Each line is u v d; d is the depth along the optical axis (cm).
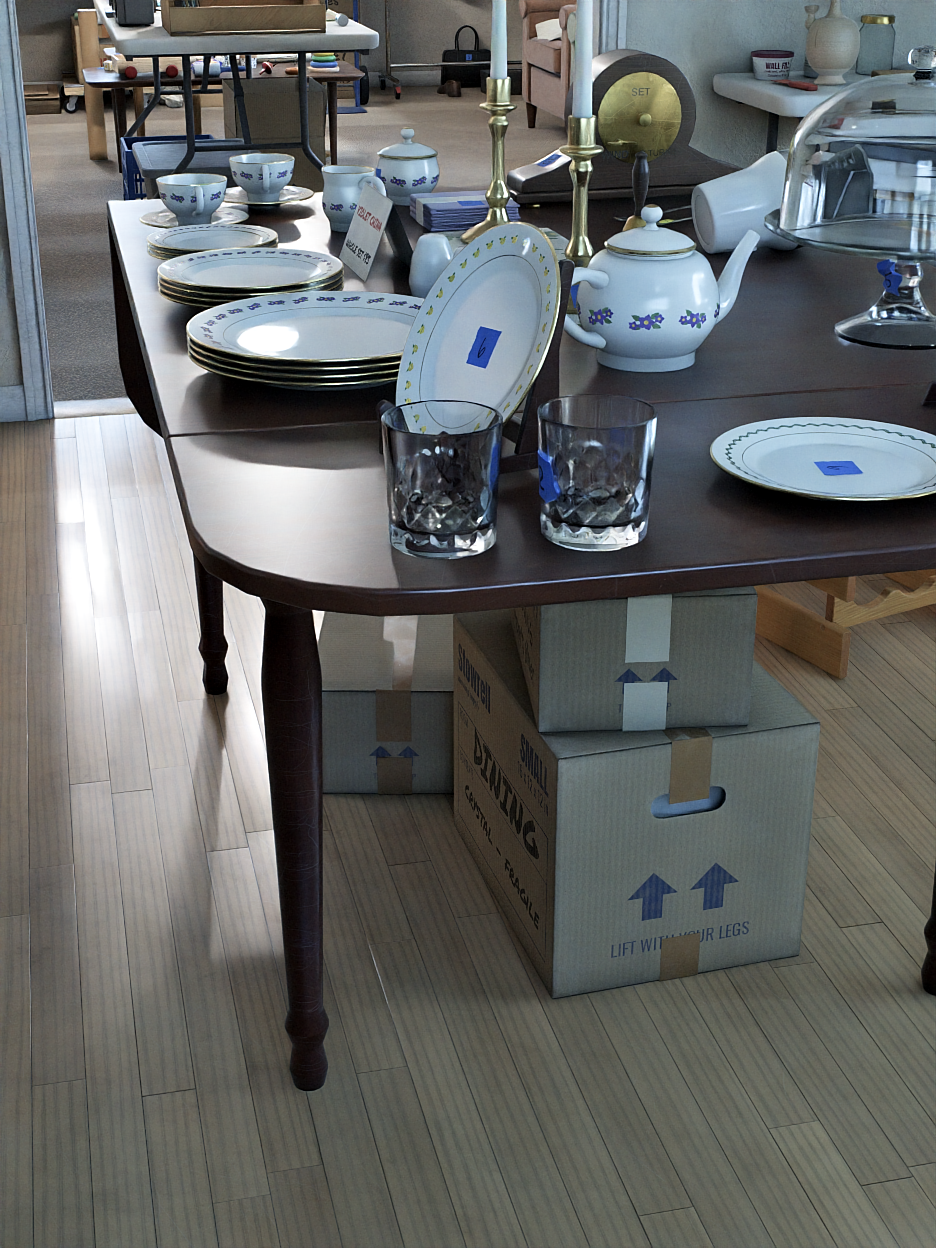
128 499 357.3
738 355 171.6
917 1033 194.6
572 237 187.6
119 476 370.7
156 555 328.6
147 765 252.5
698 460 141.8
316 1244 165.0
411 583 117.9
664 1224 167.4
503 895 215.6
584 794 190.4
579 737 192.3
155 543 334.4
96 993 201.7
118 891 221.7
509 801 207.8
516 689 203.4
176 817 238.8
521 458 136.4
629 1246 164.8
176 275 188.8
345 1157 176.2
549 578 118.9
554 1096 184.8
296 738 167.6
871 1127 180.2
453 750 241.4
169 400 157.6
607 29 403.3
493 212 220.6
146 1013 198.2
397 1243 165.2
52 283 539.6
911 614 302.5
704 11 407.4
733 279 171.9
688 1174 173.8
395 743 241.1
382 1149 177.2
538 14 822.3
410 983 203.4
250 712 268.1
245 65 658.4
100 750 256.8
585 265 188.3
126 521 345.5
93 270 556.6
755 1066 189.4
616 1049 192.1
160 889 222.1
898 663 284.1
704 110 416.6
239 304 174.0
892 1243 165.0
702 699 192.5
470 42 1006.1
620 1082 186.9
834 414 153.4
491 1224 167.5
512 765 204.8
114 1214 168.7
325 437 147.5
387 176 243.9
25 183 387.1
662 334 162.6
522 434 135.8
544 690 190.7
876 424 144.9
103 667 283.1
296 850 172.9
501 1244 165.0
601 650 189.2
